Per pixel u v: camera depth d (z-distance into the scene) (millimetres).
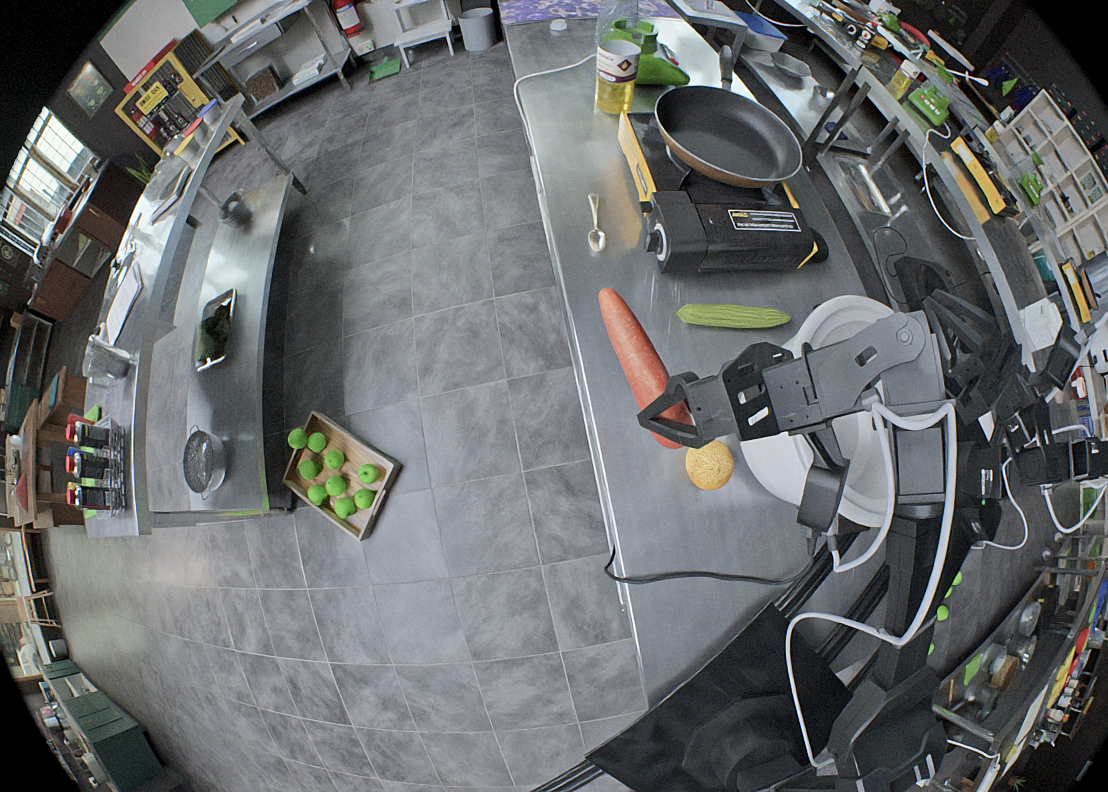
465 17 1530
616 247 597
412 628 1238
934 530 155
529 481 1328
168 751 907
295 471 1308
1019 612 1004
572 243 597
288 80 1507
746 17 1423
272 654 1185
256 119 1722
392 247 1471
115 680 954
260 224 1292
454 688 1202
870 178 1341
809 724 440
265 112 1726
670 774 431
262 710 1122
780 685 456
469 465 1334
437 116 1614
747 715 440
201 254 1503
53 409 902
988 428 992
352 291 1438
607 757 438
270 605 1225
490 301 1429
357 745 1130
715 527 531
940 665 1172
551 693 1207
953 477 117
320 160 1582
